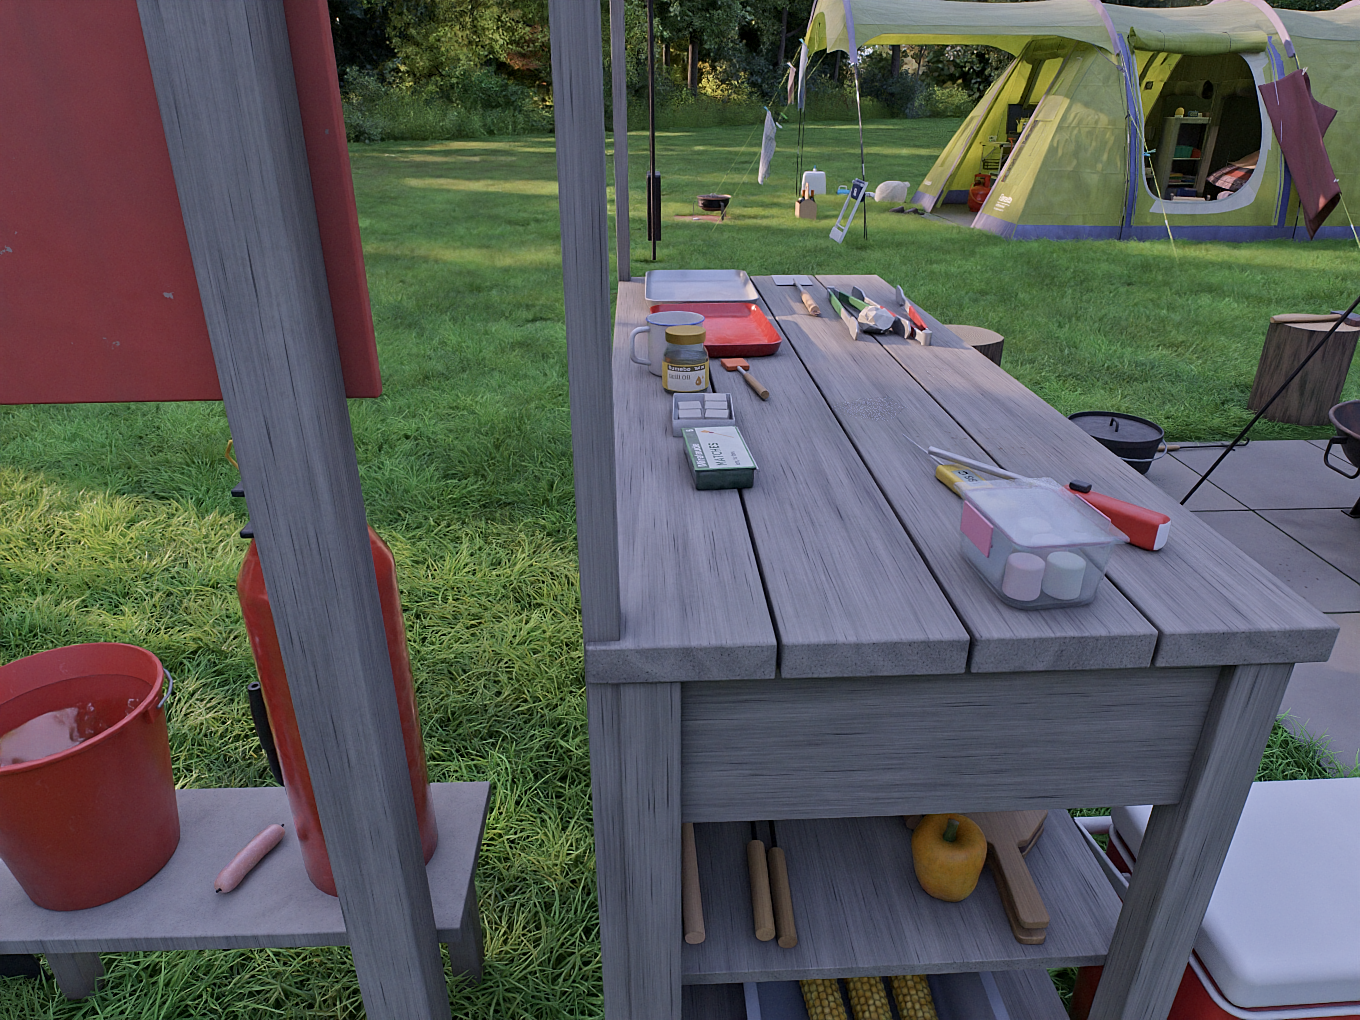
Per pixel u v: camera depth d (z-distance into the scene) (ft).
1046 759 2.501
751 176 43.130
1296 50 25.111
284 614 2.417
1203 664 2.299
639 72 108.398
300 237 2.083
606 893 2.588
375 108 82.830
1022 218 25.080
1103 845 4.964
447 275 19.456
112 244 2.209
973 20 25.605
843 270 20.342
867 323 5.021
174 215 2.187
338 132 2.127
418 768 3.398
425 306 17.488
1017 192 25.786
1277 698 2.379
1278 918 2.963
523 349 14.430
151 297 2.268
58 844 3.136
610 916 2.629
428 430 10.942
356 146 72.672
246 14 1.816
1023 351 13.896
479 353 14.189
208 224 1.984
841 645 2.223
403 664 3.215
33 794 2.997
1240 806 2.542
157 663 3.454
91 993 4.111
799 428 3.627
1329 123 24.681
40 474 9.788
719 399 3.721
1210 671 2.395
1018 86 31.636
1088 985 3.823
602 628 2.202
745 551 2.653
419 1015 3.132
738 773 2.472
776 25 134.778
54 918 3.300
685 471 3.216
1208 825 2.568
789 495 3.022
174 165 1.929
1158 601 2.385
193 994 4.049
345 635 2.453
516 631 6.892
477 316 16.547
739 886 3.308
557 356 13.753
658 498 3.002
